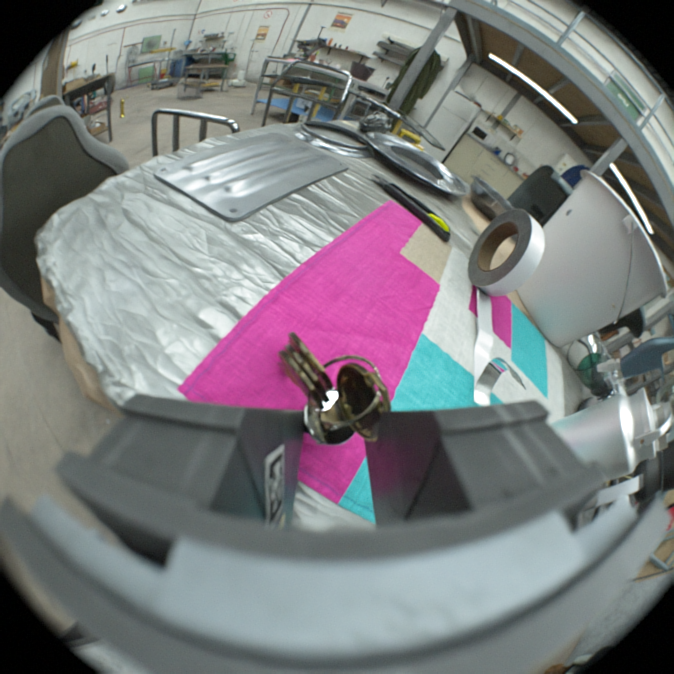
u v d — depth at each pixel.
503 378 0.246
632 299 0.192
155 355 0.135
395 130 1.533
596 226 0.203
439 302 0.260
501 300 0.328
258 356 0.162
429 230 0.336
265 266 0.200
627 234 0.156
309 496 0.133
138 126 1.522
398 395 0.187
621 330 1.972
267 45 2.786
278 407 0.151
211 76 3.725
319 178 0.295
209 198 0.210
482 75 2.068
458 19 0.815
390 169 0.423
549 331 0.339
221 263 0.186
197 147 0.259
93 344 0.117
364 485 0.146
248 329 0.168
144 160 1.279
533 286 0.339
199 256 0.181
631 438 0.104
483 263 0.303
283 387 0.159
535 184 1.231
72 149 0.177
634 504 0.329
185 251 0.178
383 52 2.451
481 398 0.218
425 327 0.232
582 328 0.292
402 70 1.550
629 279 0.180
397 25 1.822
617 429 0.122
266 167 0.270
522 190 1.342
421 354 0.214
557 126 1.986
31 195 0.142
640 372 0.118
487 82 2.133
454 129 2.805
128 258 0.154
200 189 0.212
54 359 0.577
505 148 2.926
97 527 0.401
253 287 0.187
